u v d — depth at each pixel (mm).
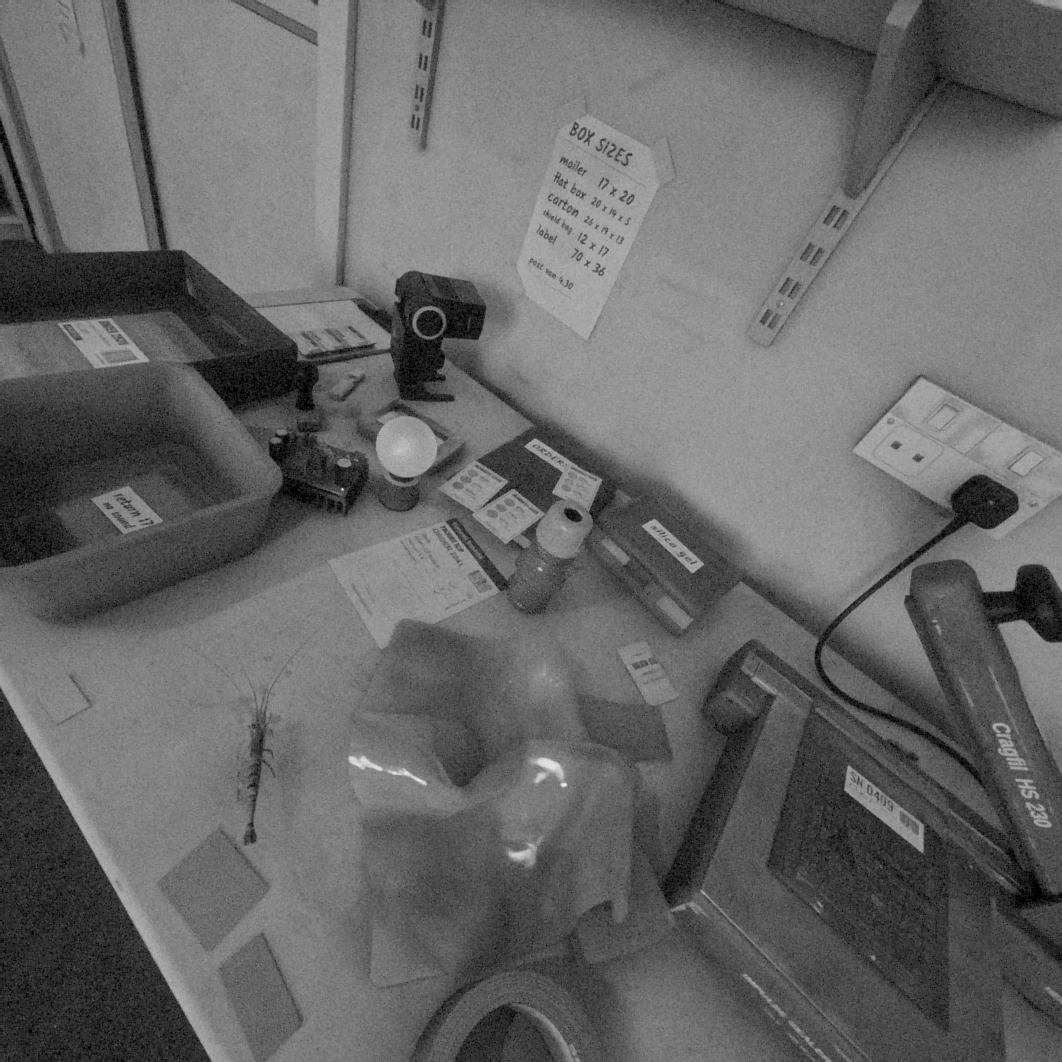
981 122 384
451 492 543
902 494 512
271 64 907
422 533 517
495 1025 278
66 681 329
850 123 428
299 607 417
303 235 1044
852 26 350
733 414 585
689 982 319
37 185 1781
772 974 287
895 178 425
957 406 446
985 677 322
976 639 316
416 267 802
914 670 572
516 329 729
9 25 1439
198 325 639
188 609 388
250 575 424
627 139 539
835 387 511
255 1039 247
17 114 1647
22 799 830
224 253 1270
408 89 683
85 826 285
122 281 617
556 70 557
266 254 1155
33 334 516
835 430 526
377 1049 258
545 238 643
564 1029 252
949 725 572
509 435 695
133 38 1145
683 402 617
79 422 426
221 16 939
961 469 462
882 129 350
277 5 845
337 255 887
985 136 385
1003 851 396
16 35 1436
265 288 1215
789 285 501
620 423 683
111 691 333
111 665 344
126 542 320
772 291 502
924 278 438
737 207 502
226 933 270
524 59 574
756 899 308
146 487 434
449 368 775
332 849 310
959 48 304
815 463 551
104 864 277
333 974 272
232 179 1122
